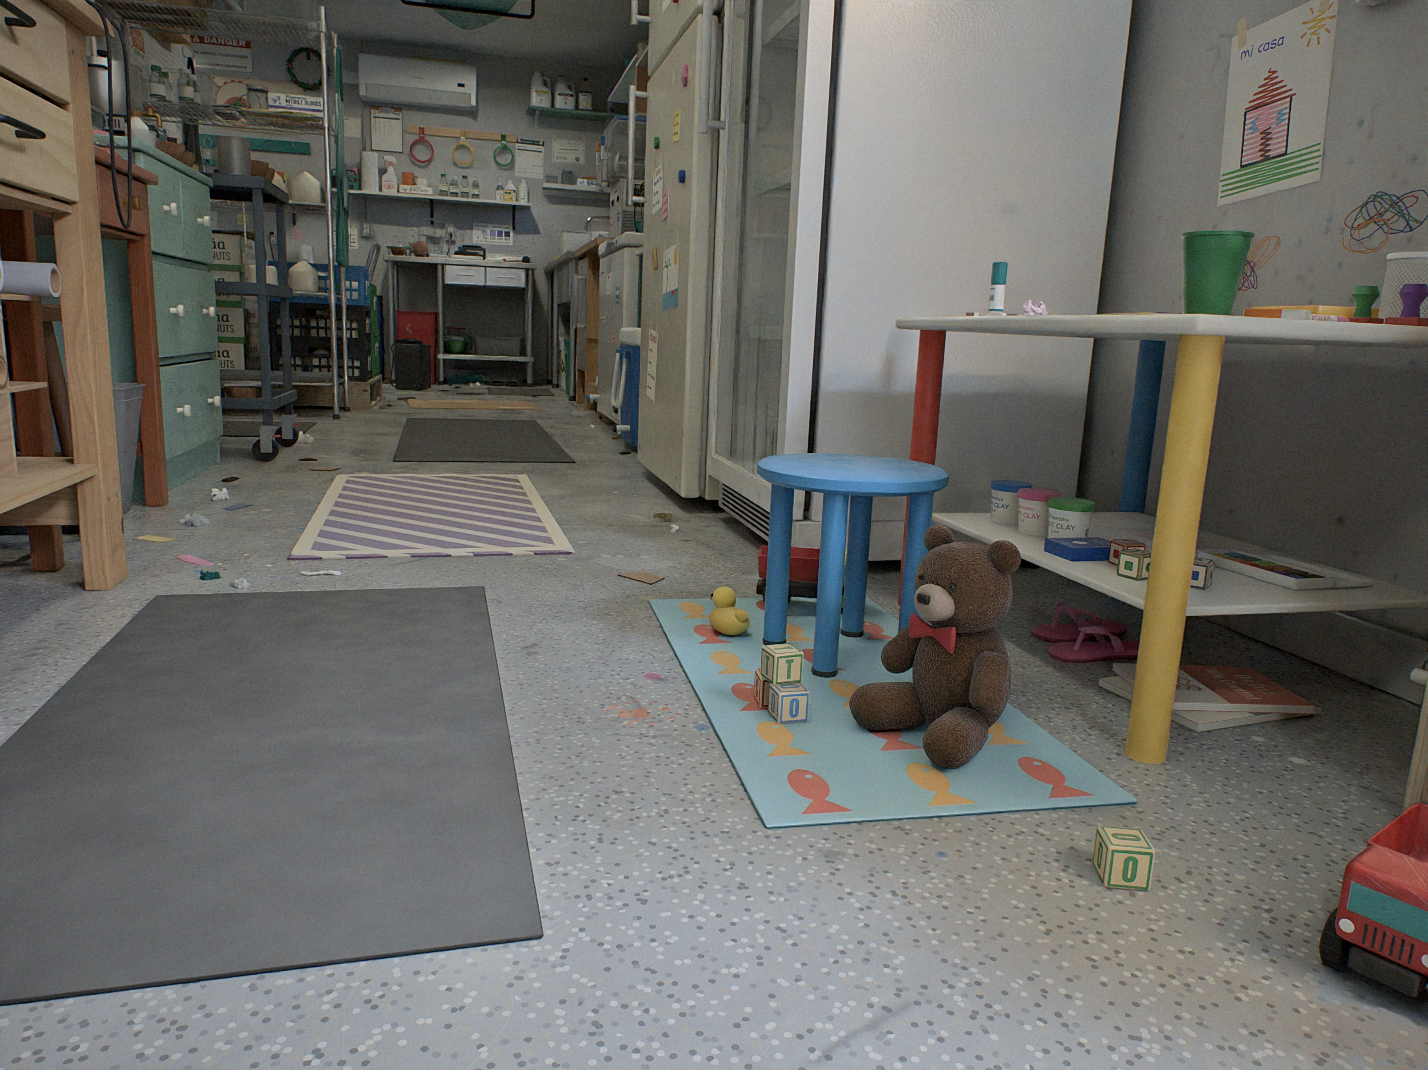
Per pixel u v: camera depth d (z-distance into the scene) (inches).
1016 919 31.79
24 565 69.42
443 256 279.21
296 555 74.79
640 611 64.67
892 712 45.13
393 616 60.59
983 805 39.12
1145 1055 25.90
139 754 40.38
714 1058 25.13
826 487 50.50
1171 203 72.10
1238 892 33.96
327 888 31.51
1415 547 53.72
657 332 111.39
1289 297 61.82
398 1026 25.78
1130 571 49.94
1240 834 38.08
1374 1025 27.46
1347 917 28.58
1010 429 77.59
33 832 34.08
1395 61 54.65
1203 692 51.06
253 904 30.49
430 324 280.33
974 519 65.10
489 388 275.63
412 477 114.11
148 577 67.71
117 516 65.60
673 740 44.53
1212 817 39.38
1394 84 54.72
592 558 78.92
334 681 49.39
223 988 26.94
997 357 76.08
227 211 283.99
